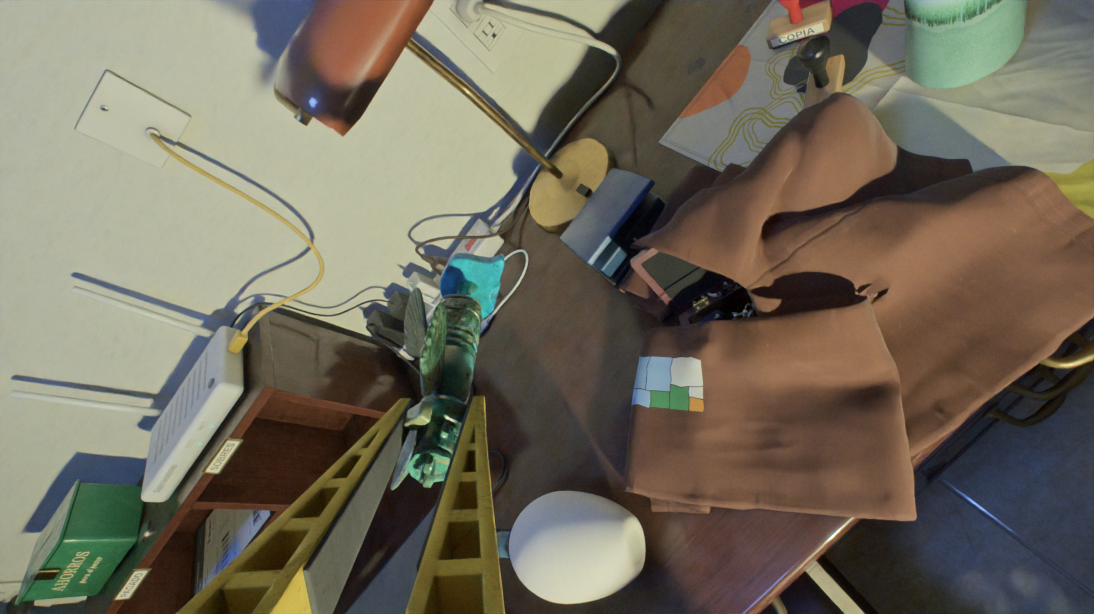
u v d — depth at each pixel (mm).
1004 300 313
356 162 607
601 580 358
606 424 479
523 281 643
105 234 520
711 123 531
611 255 513
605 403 489
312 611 88
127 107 465
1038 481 793
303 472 683
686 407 415
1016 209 311
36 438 602
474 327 188
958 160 361
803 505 345
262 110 527
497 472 549
